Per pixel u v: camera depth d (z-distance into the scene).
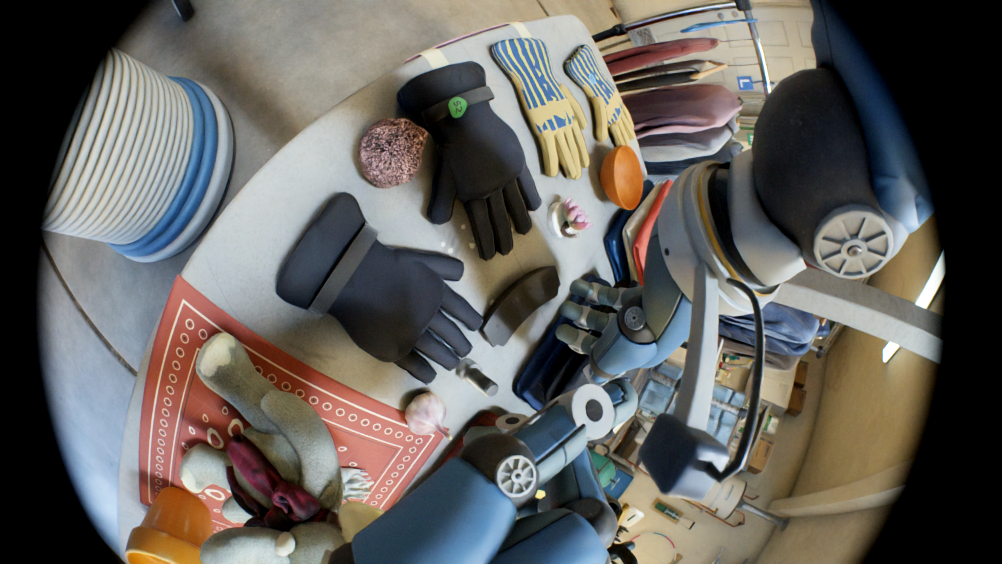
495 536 0.069
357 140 0.216
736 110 0.397
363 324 0.237
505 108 0.298
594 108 0.380
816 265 0.050
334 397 0.262
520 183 0.316
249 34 0.369
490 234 0.306
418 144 0.207
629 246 0.457
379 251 0.238
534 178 0.353
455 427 0.378
